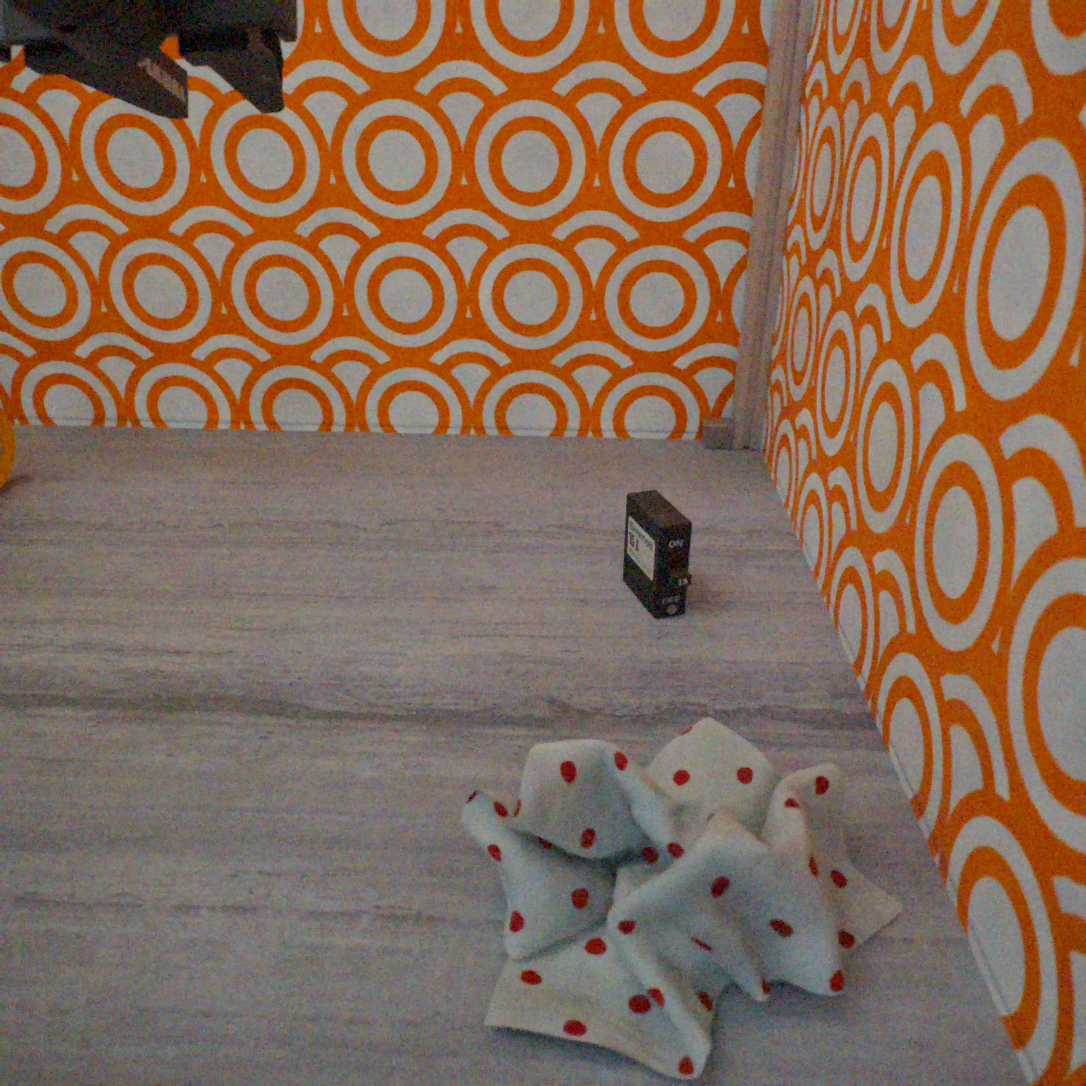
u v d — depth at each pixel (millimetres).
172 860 463
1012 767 383
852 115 653
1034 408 373
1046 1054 350
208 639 643
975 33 442
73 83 868
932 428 483
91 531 793
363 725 559
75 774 519
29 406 1022
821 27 752
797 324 810
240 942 420
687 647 637
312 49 844
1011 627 388
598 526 806
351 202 904
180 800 501
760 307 908
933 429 482
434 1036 379
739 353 943
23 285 960
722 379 967
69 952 415
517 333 955
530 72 844
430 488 878
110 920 430
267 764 527
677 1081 363
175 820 488
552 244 913
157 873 456
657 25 821
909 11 538
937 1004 393
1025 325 383
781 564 745
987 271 421
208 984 400
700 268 916
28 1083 361
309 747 541
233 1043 376
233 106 870
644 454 959
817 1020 386
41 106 879
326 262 932
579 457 950
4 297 967
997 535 403
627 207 893
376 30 834
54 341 986
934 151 492
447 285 937
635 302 934
